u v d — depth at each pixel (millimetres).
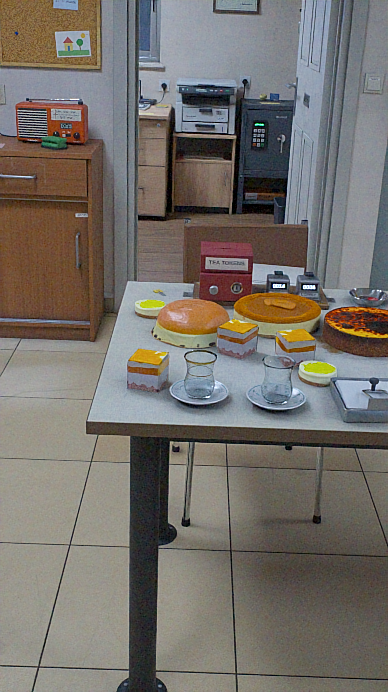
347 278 3972
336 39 3614
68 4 3492
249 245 2071
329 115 3730
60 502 2493
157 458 1557
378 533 2405
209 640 1973
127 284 2144
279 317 1821
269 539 2357
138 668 1742
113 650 1931
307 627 2027
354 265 3946
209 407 1500
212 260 1986
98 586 2140
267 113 5804
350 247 3911
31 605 2064
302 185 4245
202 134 5840
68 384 3264
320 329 1891
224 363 1689
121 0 3487
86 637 1967
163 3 5918
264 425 1443
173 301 2033
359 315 1867
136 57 3641
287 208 4802
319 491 2407
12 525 2375
